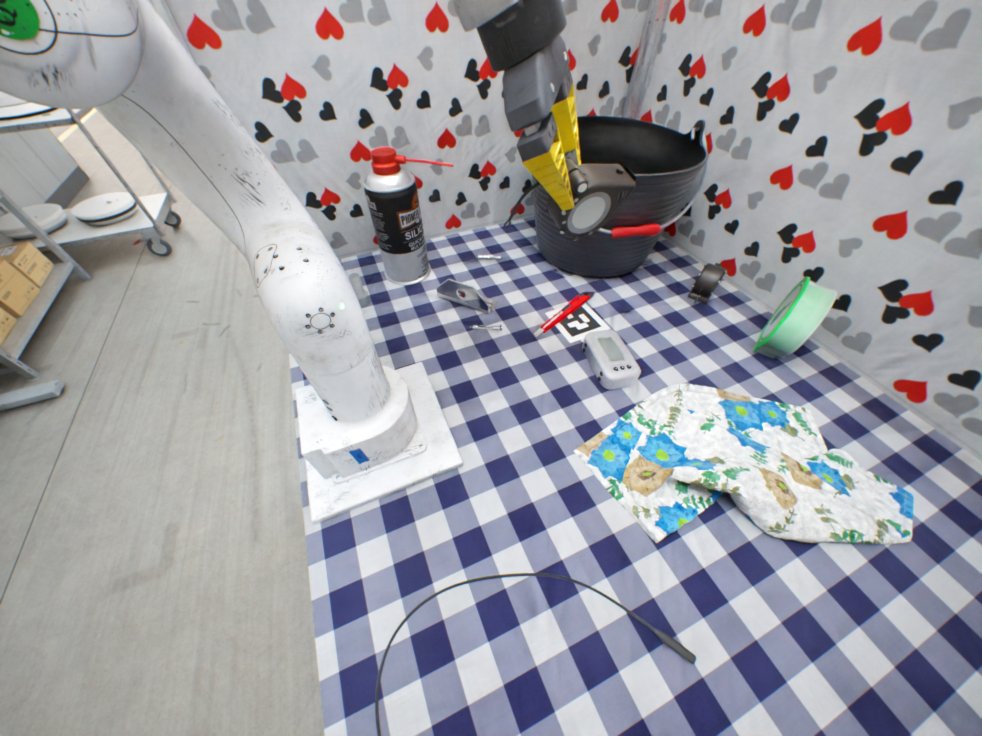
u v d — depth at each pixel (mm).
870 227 515
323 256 307
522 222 919
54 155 2865
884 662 345
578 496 456
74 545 1190
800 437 505
